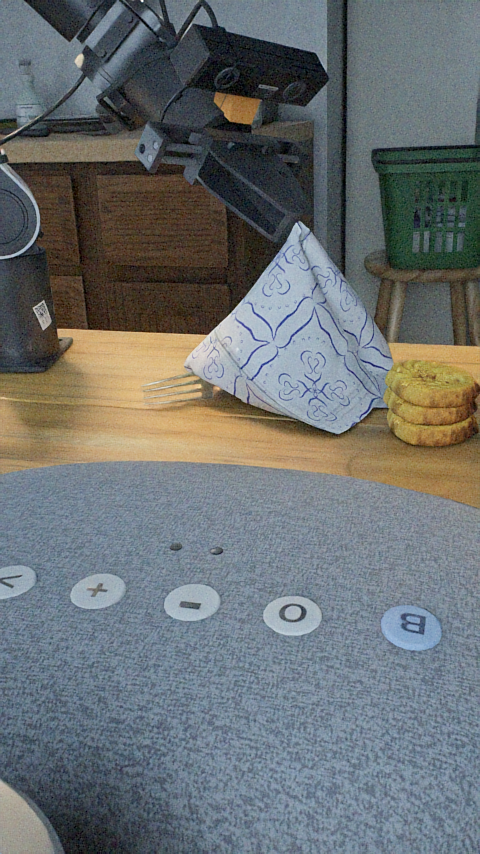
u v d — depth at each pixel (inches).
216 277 62.03
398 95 83.84
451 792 7.81
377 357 24.86
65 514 11.85
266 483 12.60
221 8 77.86
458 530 11.22
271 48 22.71
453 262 72.96
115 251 62.70
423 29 81.02
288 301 22.09
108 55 25.00
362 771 7.82
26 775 8.29
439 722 8.15
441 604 9.57
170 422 22.37
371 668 8.65
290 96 23.80
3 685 8.79
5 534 11.39
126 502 12.11
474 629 9.21
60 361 28.00
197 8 22.94
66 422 22.68
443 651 8.88
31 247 26.34
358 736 8.03
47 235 63.84
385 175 70.46
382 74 83.55
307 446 20.48
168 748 8.10
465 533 11.15
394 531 11.05
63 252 64.01
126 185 60.59
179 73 21.46
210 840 7.85
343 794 7.76
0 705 8.66
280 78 22.87
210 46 20.84
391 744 7.99
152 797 7.97
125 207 61.16
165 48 24.51
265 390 21.58
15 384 25.91
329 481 12.82
